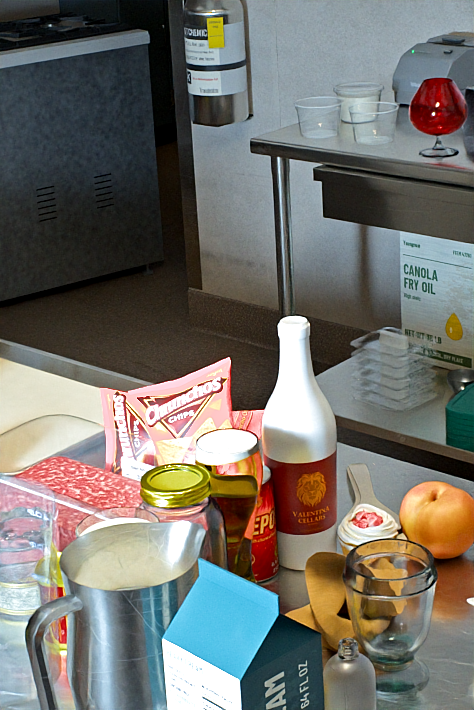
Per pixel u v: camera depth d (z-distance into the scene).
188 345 4.972
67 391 2.243
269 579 1.712
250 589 1.238
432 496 1.726
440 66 3.804
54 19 5.770
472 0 4.046
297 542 1.710
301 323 1.646
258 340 4.933
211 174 4.854
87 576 1.413
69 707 1.502
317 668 1.271
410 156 3.410
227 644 1.232
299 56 4.479
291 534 1.708
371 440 4.219
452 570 1.708
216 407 1.824
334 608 1.561
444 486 1.735
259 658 1.225
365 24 4.292
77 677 1.364
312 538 1.708
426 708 1.468
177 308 5.308
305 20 4.424
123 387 2.231
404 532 1.738
